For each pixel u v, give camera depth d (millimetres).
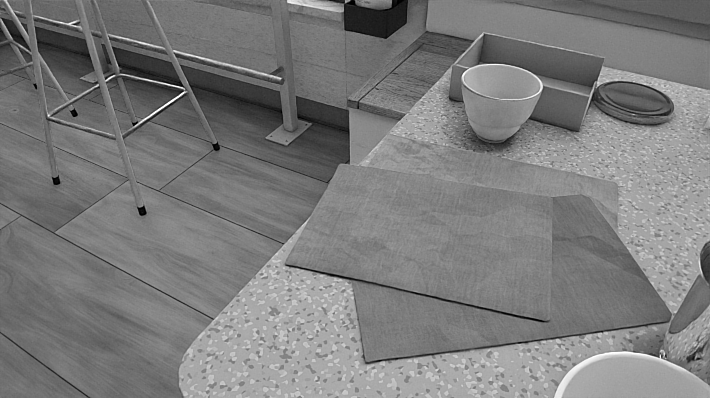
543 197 426
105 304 1281
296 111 1868
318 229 403
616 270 365
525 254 377
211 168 1731
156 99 2112
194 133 1903
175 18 2037
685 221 410
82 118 2001
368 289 356
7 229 1499
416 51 1380
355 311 343
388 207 421
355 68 1743
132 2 2109
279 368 310
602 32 1252
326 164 1744
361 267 370
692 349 270
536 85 476
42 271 1367
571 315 336
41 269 1373
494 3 1346
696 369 271
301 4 1677
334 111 1903
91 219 1532
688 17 1109
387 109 1140
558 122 519
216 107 2054
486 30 1399
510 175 457
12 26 2704
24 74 2325
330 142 1849
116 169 1731
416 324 333
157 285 1330
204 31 1998
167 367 1142
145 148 1829
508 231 396
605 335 326
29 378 1115
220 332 330
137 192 1507
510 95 504
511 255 377
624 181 452
